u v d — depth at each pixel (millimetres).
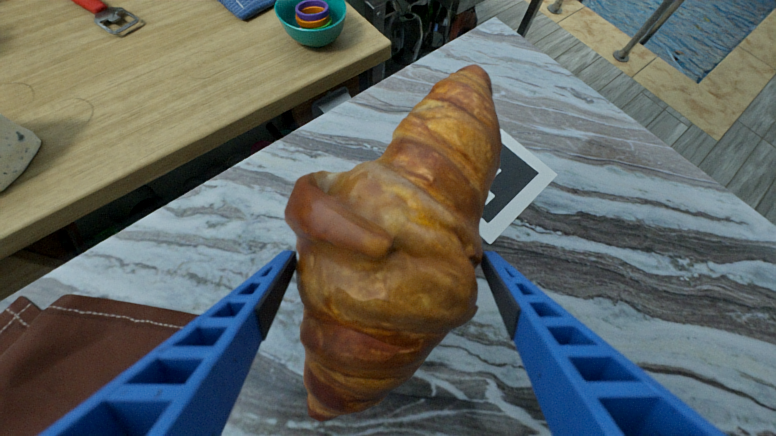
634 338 186
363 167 98
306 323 102
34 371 144
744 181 1431
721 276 208
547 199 221
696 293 202
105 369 151
